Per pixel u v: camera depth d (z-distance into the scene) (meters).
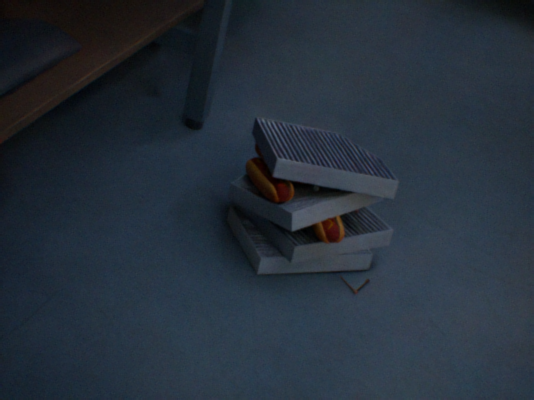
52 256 1.549
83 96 2.002
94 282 1.518
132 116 1.978
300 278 1.646
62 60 1.641
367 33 2.635
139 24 1.843
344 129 2.136
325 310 1.588
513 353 1.603
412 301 1.661
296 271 1.648
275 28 2.523
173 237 1.663
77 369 1.355
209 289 1.567
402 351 1.544
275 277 1.632
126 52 1.742
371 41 2.594
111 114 1.966
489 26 2.896
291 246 1.609
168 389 1.362
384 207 1.899
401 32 2.697
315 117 2.153
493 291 1.741
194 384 1.381
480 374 1.539
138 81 2.110
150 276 1.561
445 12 2.913
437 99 2.377
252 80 2.238
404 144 2.140
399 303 1.649
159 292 1.533
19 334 1.387
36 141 1.820
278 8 2.644
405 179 2.010
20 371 1.328
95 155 1.825
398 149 2.114
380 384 1.468
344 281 1.665
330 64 2.410
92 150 1.837
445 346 1.579
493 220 1.950
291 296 1.599
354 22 2.681
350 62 2.447
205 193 1.799
